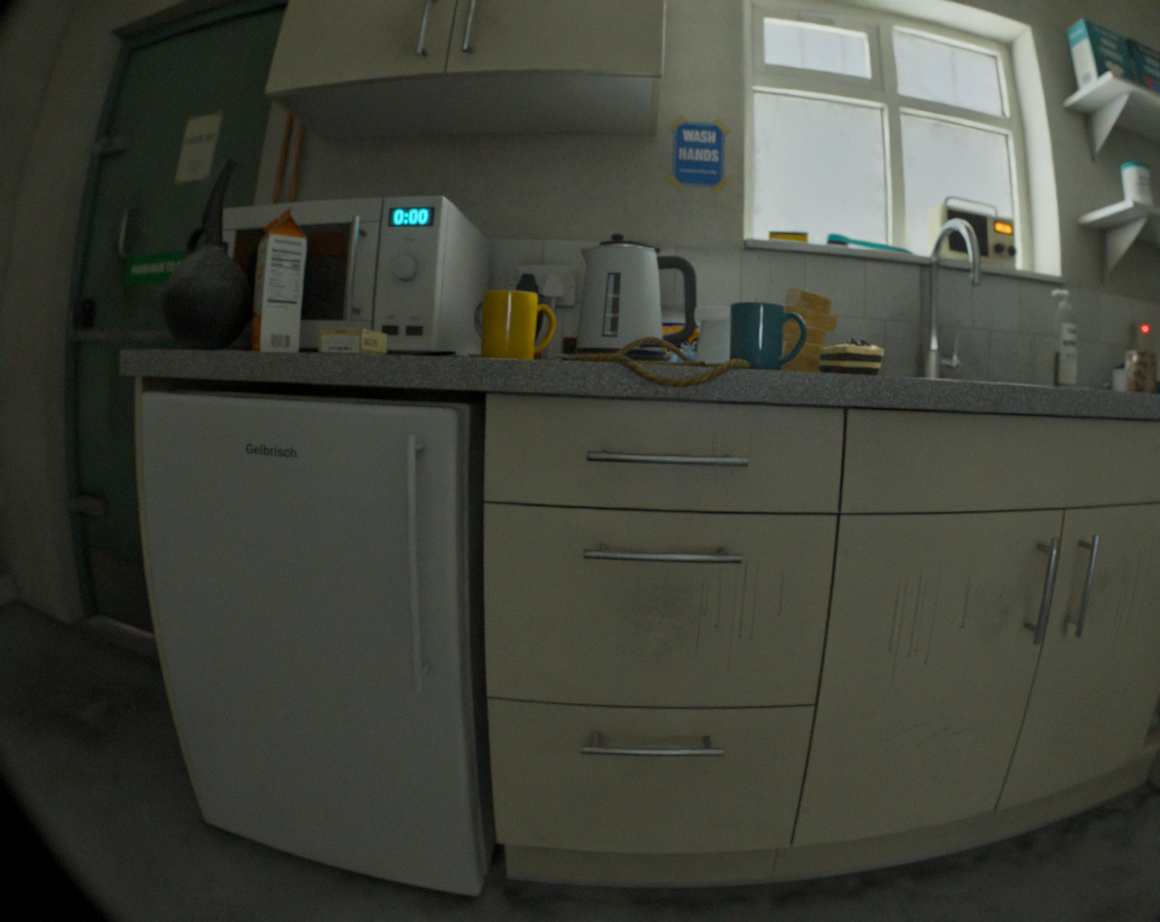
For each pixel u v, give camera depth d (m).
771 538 0.798
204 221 0.834
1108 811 0.863
